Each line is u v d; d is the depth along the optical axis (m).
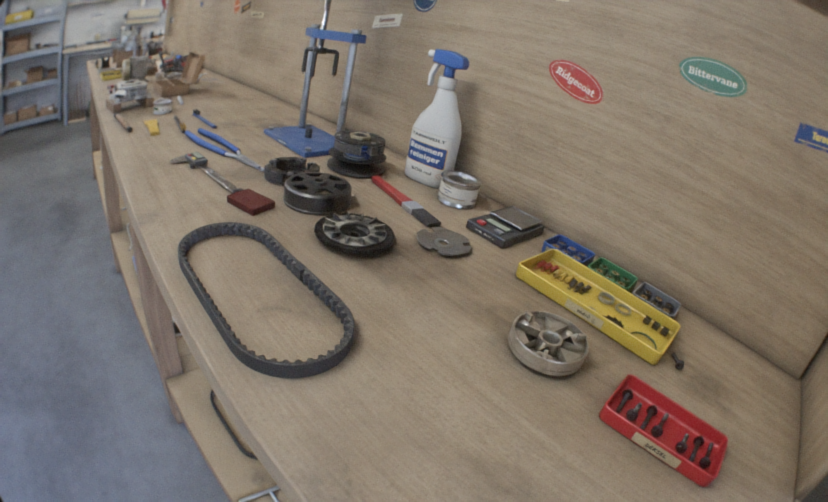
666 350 0.521
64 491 0.783
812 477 0.281
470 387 0.412
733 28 0.468
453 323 0.498
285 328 0.432
